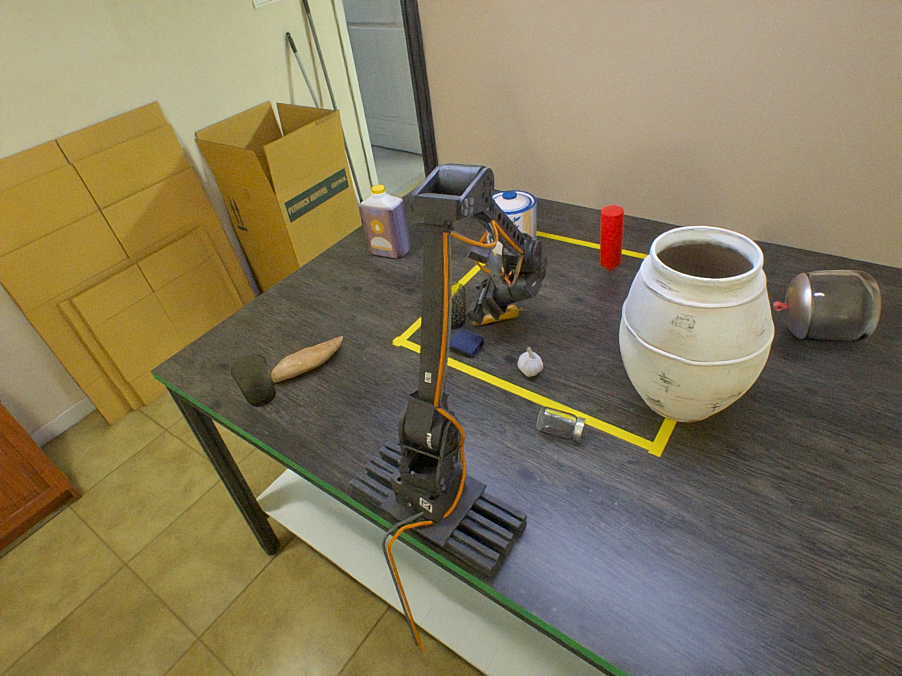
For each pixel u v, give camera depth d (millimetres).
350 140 3515
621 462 1055
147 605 1888
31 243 2217
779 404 1114
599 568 905
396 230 1658
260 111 2933
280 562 1950
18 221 2185
